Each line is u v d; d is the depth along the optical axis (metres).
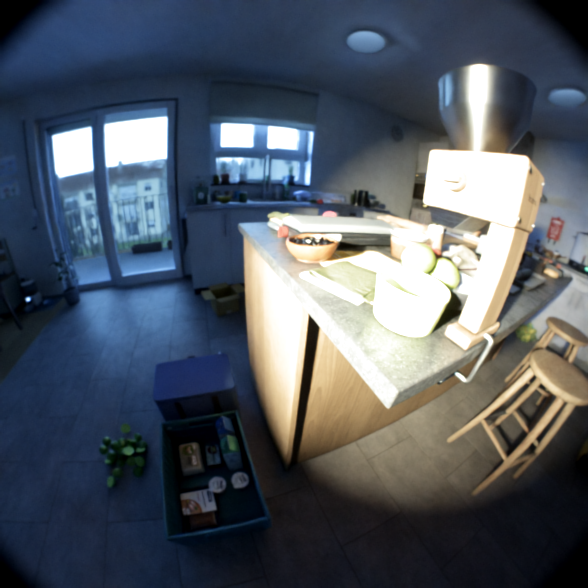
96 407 0.984
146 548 0.470
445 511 0.621
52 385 1.016
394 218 1.020
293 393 0.581
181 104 1.723
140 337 1.609
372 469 0.860
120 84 1.356
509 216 0.177
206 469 0.820
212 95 1.774
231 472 0.825
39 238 1.682
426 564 0.448
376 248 0.689
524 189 0.155
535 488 0.572
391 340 0.271
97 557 0.380
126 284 2.404
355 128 2.471
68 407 0.922
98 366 1.264
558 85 0.665
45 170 1.468
